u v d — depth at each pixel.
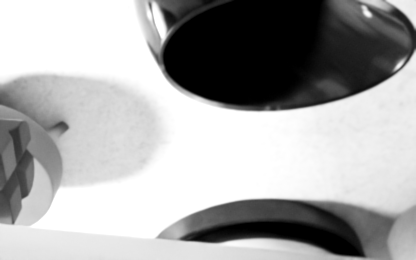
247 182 0.429
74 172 0.437
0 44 0.354
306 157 0.405
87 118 0.394
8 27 0.344
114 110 0.386
